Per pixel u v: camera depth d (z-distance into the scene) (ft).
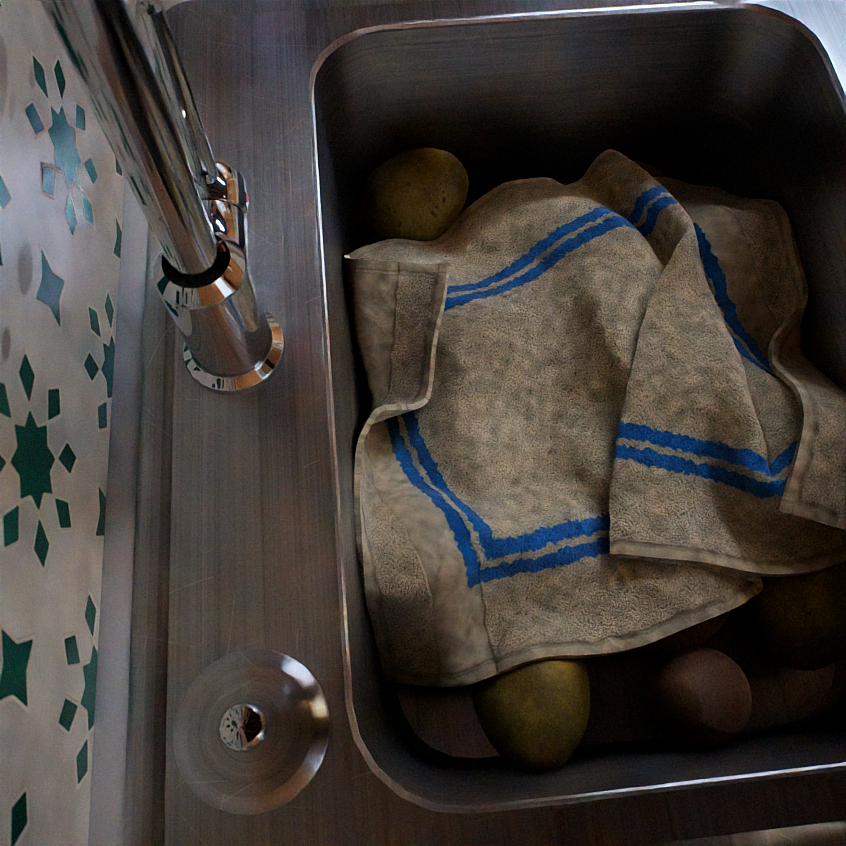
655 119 1.985
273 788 1.080
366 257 1.867
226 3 1.703
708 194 1.982
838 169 1.641
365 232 1.987
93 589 1.180
